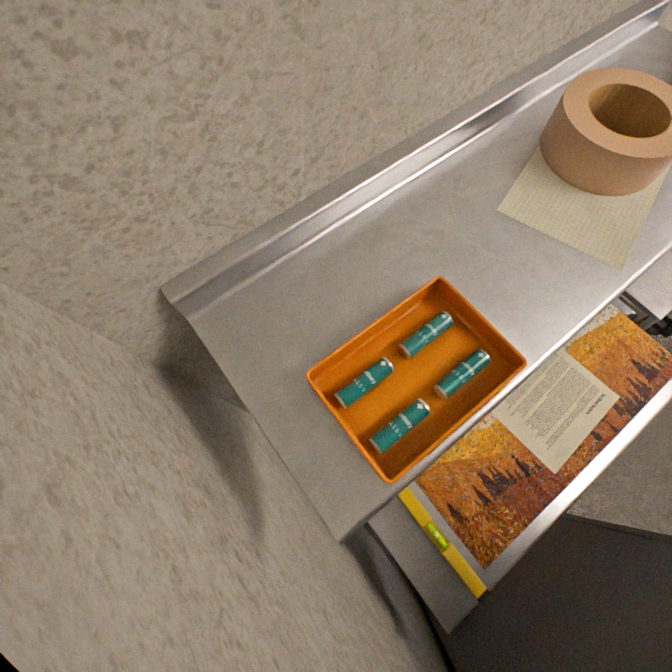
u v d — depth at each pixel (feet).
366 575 2.153
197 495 0.838
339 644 1.014
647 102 1.167
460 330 0.997
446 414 0.910
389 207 1.172
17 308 0.677
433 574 1.996
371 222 1.149
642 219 1.148
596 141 1.063
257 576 0.837
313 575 1.224
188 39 0.581
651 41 1.499
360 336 0.922
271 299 1.047
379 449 0.837
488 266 1.085
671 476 4.879
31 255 0.681
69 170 0.614
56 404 0.592
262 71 0.697
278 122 0.807
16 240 0.644
